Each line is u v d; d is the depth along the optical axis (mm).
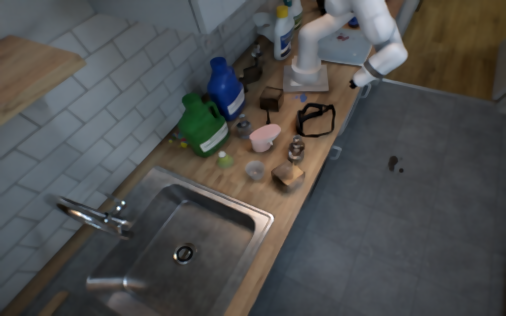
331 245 1584
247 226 979
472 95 2184
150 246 969
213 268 905
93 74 689
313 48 996
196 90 1122
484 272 1433
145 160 1002
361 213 1683
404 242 1559
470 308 1346
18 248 701
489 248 1501
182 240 972
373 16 696
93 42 656
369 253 1540
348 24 1400
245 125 967
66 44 604
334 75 1192
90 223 530
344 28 1404
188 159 987
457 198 1686
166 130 1050
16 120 578
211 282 880
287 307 1417
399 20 1785
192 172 952
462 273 1440
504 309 1331
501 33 2628
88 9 621
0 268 680
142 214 881
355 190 1779
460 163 1828
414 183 1771
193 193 929
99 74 704
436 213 1642
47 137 651
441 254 1504
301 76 1107
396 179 1800
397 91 2284
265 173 923
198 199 977
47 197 549
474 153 1865
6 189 616
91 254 806
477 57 2451
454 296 1381
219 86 912
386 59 740
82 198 820
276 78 1214
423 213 1649
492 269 1439
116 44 713
